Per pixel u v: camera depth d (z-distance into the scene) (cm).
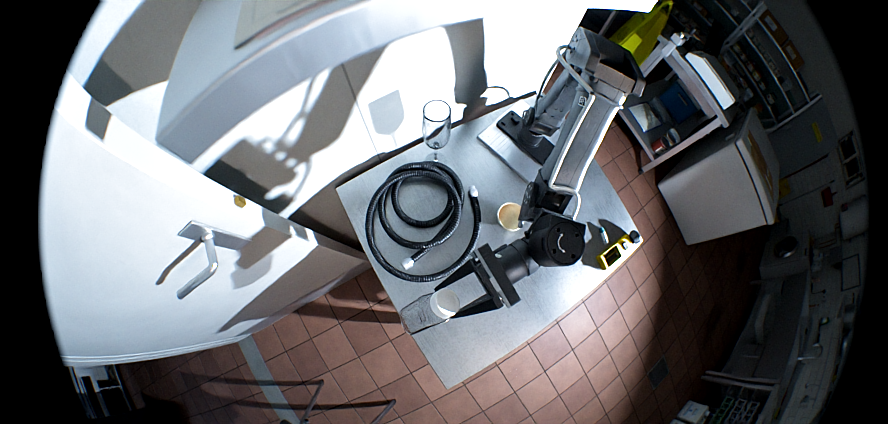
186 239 23.7
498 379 119.3
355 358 116.3
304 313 118.9
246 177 38.9
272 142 36.8
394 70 39.6
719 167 95.7
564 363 123.2
